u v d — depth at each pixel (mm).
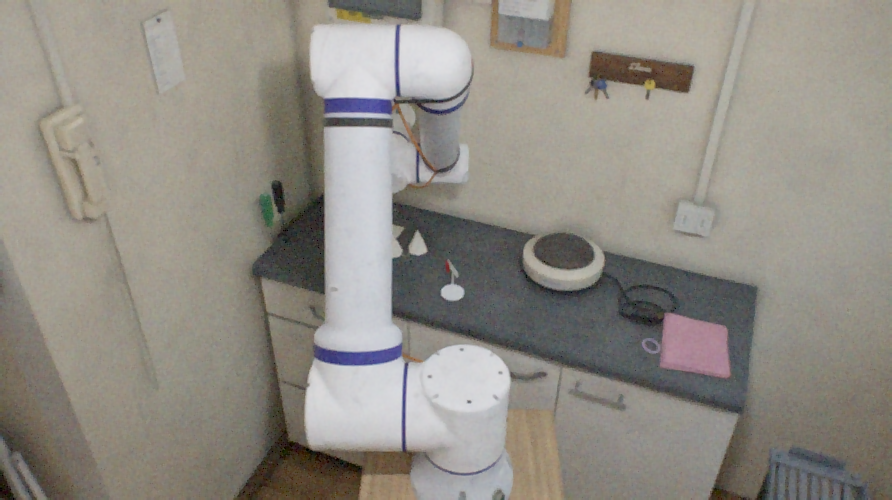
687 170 1873
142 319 1776
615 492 2021
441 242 2134
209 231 1942
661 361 1752
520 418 1579
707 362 1742
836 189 1756
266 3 1947
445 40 1222
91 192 1452
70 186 1448
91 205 1467
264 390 2421
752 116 1738
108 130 1539
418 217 2237
